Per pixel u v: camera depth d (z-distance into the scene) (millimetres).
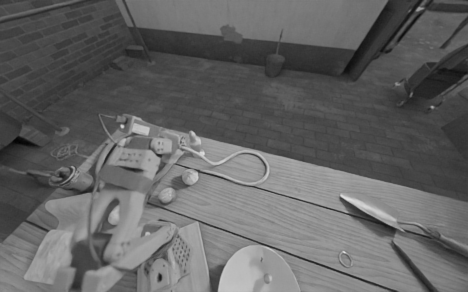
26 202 1224
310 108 1899
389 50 2793
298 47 2195
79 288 143
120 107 1944
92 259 147
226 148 540
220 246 364
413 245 361
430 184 1286
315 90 2134
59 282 140
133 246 194
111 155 502
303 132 1657
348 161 1430
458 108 1875
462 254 338
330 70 2310
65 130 1673
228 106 1937
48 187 1300
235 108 1912
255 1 1933
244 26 2186
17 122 1446
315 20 1908
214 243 367
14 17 1209
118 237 155
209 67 2568
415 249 357
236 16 2119
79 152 1520
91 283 138
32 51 1736
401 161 1425
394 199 427
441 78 1619
